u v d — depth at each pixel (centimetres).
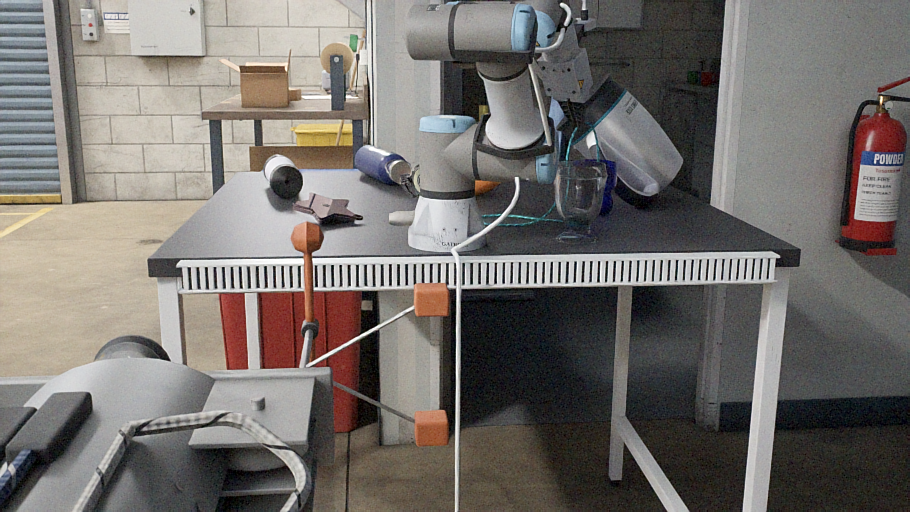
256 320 227.4
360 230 154.7
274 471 59.8
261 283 133.3
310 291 88.7
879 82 262.3
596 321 393.7
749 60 256.6
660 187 180.8
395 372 267.6
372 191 194.6
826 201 269.3
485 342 365.2
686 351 356.3
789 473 256.5
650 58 696.0
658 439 277.8
